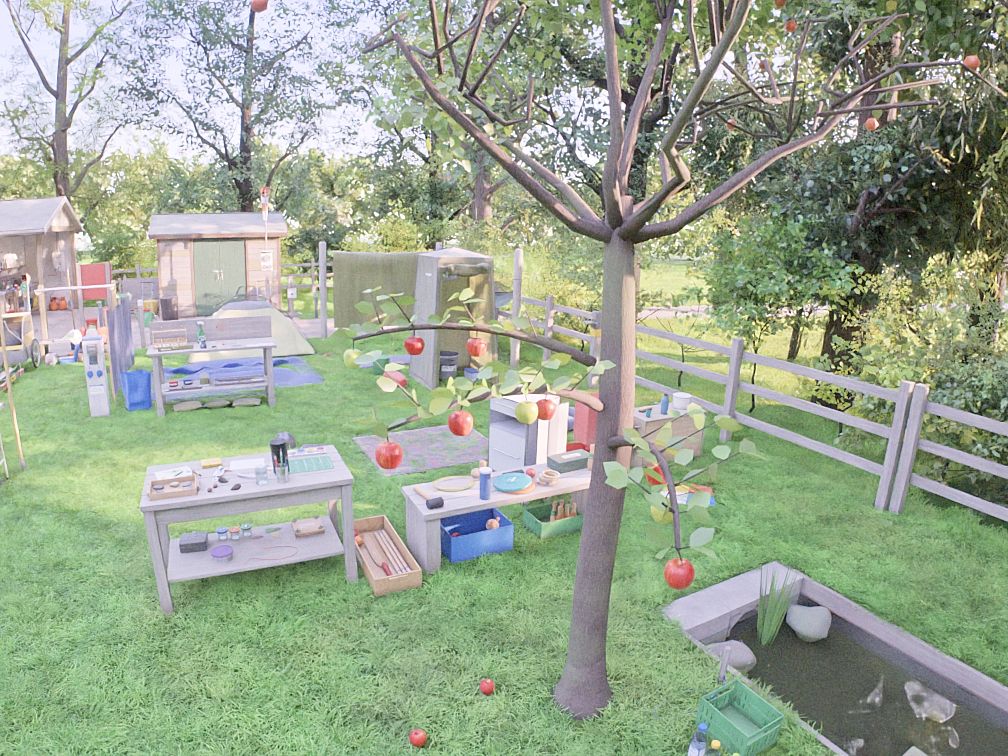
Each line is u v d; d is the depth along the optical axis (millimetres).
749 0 1248
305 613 3208
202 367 8377
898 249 6268
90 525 3900
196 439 5751
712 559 3945
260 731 2325
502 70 2937
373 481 5029
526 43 10775
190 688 2516
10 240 12903
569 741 2399
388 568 3690
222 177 17667
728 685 2551
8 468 4667
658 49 2123
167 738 2163
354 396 7565
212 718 2360
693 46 1479
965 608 3187
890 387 5154
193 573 3142
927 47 4405
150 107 16952
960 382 4913
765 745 2321
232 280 14082
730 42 1348
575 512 4354
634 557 3931
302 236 19460
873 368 5319
